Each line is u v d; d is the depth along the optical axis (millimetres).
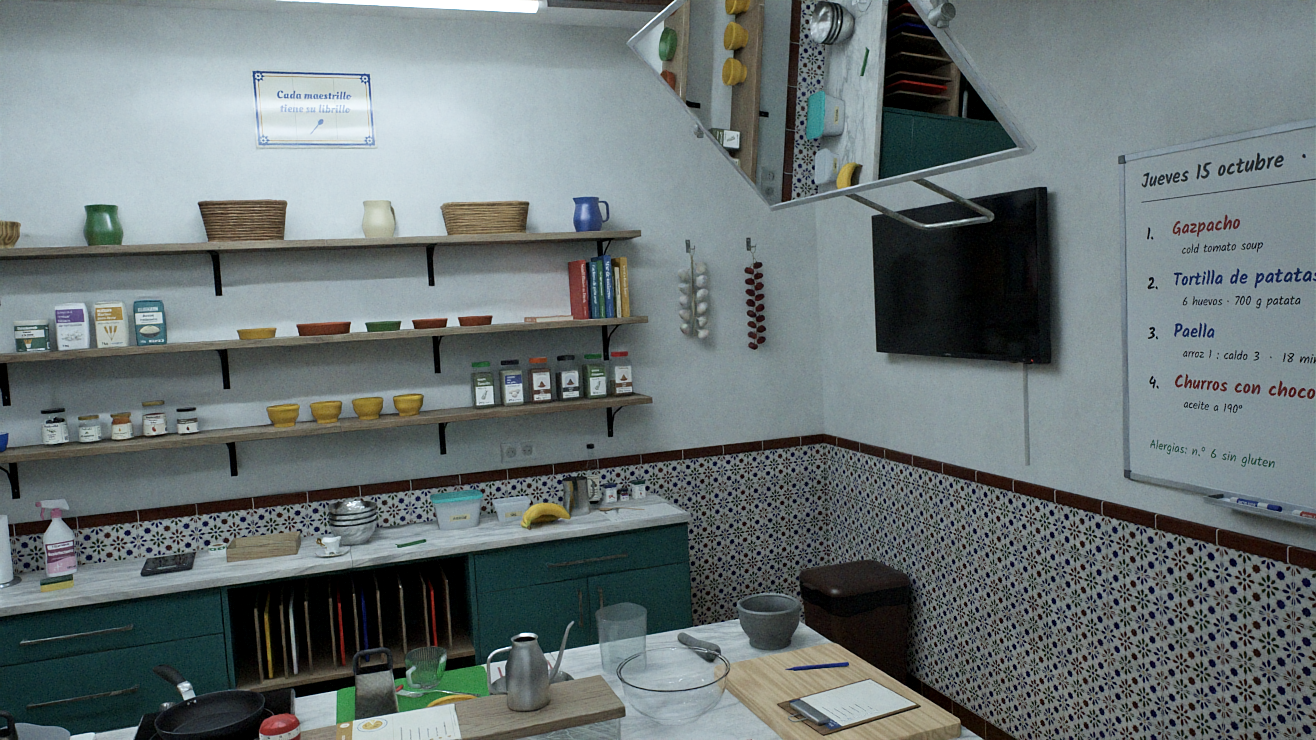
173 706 1936
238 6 3593
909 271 3701
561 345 4125
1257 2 2365
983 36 3317
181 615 3253
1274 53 2334
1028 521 3273
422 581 3584
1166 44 2622
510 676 1759
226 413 3691
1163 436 2711
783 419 4505
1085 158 2924
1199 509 2632
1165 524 2725
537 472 4102
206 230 3491
